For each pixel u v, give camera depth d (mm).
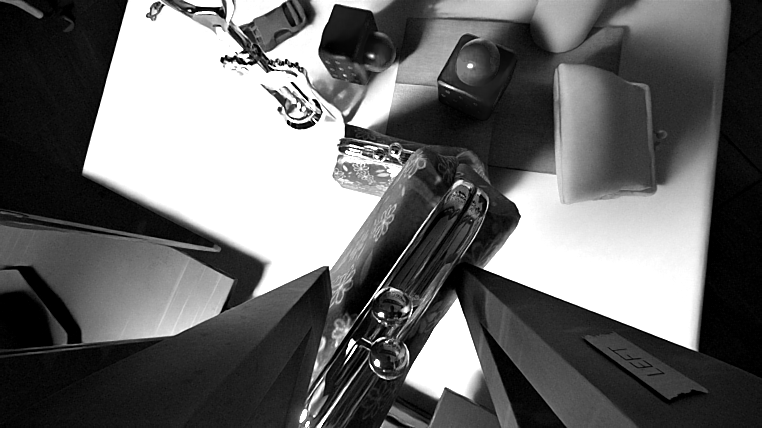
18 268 351
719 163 954
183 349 54
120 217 97
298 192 336
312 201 333
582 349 50
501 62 274
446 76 280
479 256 99
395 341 72
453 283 97
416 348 103
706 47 288
